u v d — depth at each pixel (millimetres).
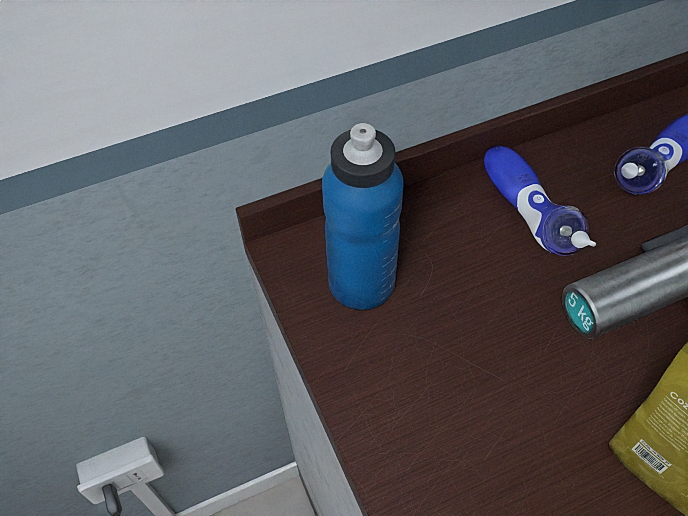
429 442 658
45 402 899
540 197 784
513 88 804
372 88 706
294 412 1007
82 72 553
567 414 672
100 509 1244
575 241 721
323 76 666
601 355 707
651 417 564
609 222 803
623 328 724
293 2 586
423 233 797
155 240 746
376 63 681
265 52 614
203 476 1330
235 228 788
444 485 635
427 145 808
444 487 633
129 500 1268
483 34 714
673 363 519
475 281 760
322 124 716
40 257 693
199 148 669
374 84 703
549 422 667
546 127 868
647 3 788
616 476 637
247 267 857
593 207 816
